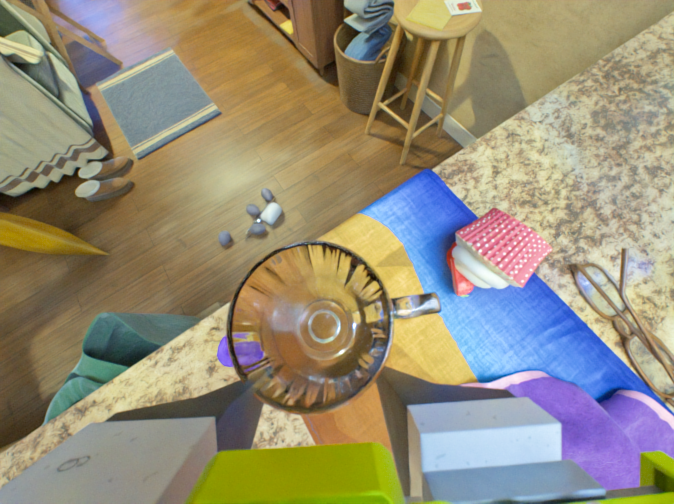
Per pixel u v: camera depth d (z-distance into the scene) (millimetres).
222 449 73
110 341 517
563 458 173
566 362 209
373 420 202
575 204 258
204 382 217
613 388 201
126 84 1687
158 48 1812
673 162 270
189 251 1257
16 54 1039
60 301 1199
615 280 227
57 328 1156
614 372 205
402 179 1343
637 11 651
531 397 196
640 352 210
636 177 266
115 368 432
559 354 212
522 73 962
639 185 263
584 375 205
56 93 1213
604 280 231
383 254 248
